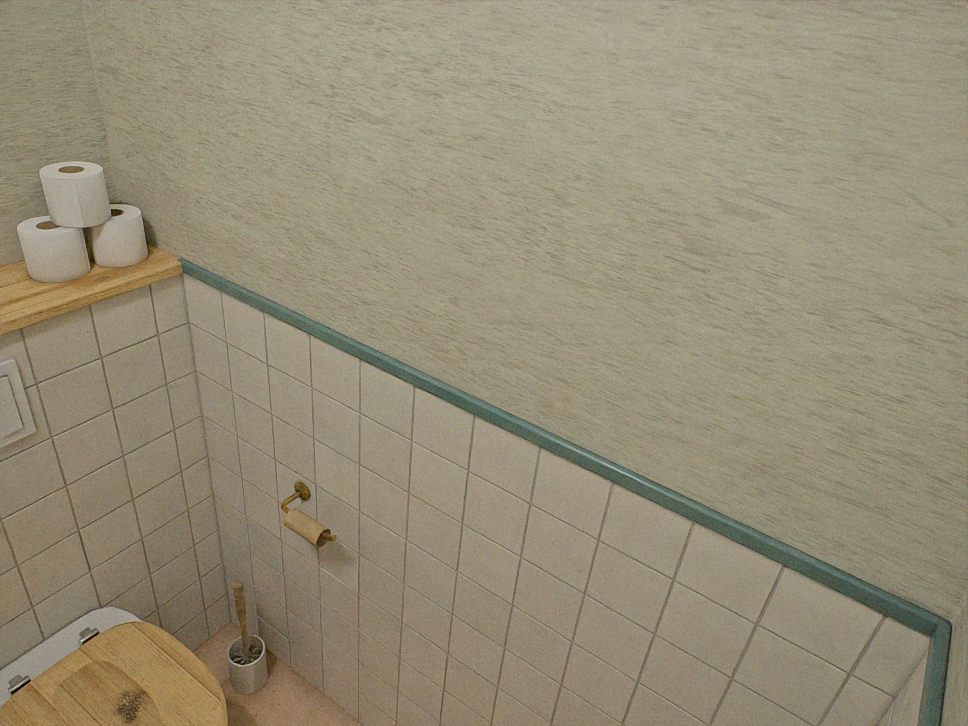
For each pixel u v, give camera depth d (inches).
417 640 62.31
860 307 31.01
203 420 68.54
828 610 37.61
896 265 29.56
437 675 62.75
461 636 58.17
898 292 29.92
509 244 40.27
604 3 32.04
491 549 51.54
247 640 74.98
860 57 27.41
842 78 28.01
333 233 48.16
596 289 38.21
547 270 39.51
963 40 25.47
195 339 63.37
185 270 59.24
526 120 36.57
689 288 35.17
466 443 48.51
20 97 52.51
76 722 54.80
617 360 39.25
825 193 30.00
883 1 26.32
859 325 31.33
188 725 55.49
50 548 59.62
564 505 45.57
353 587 64.98
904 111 27.30
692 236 34.02
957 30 25.45
